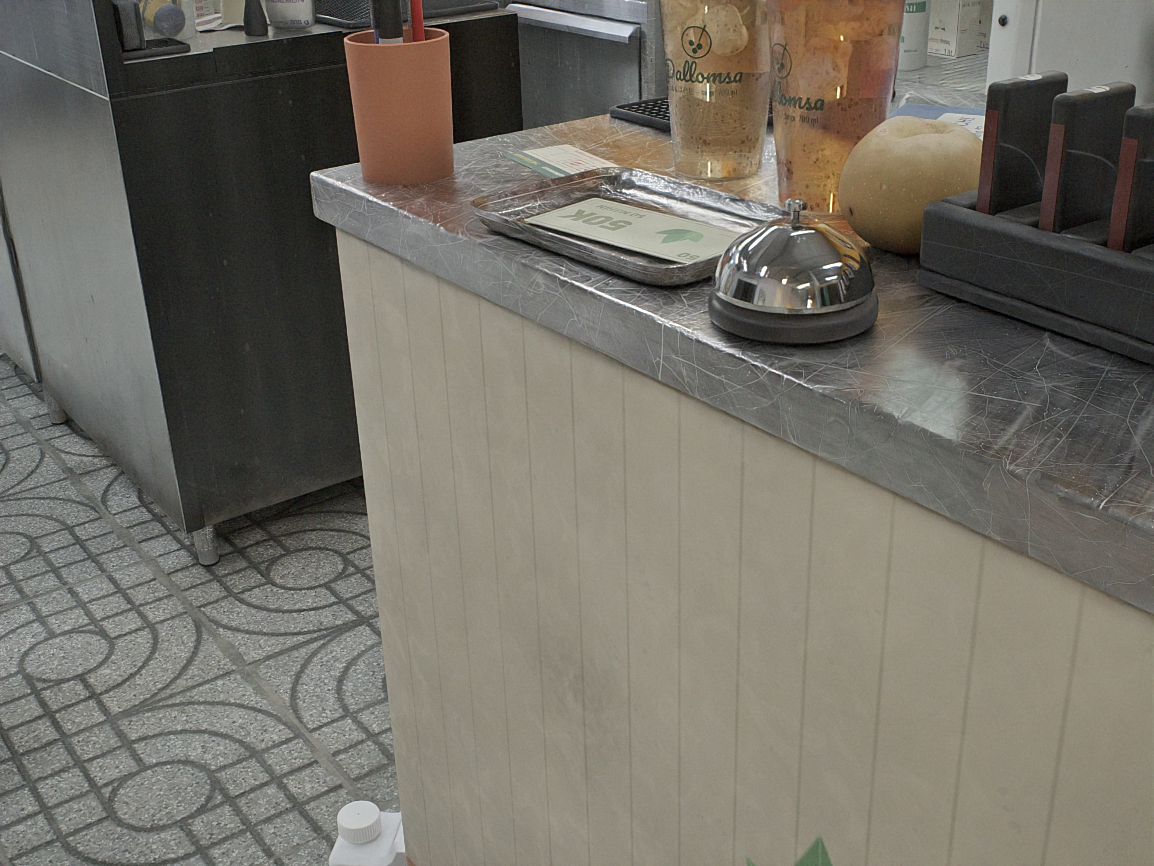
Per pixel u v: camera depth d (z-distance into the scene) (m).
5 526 2.446
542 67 3.465
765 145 1.018
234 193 2.053
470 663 1.030
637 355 0.719
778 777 0.743
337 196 0.963
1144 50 2.417
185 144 1.983
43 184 2.307
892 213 0.745
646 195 0.891
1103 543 0.509
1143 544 0.494
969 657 0.599
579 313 0.753
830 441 0.615
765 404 0.645
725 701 0.764
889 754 0.662
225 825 1.716
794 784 0.733
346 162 2.146
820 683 0.690
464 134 2.225
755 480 0.687
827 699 0.689
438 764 1.139
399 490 1.047
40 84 2.152
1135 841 0.552
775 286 0.649
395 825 1.436
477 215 0.840
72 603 2.204
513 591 0.939
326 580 2.242
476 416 0.911
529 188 0.879
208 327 2.100
